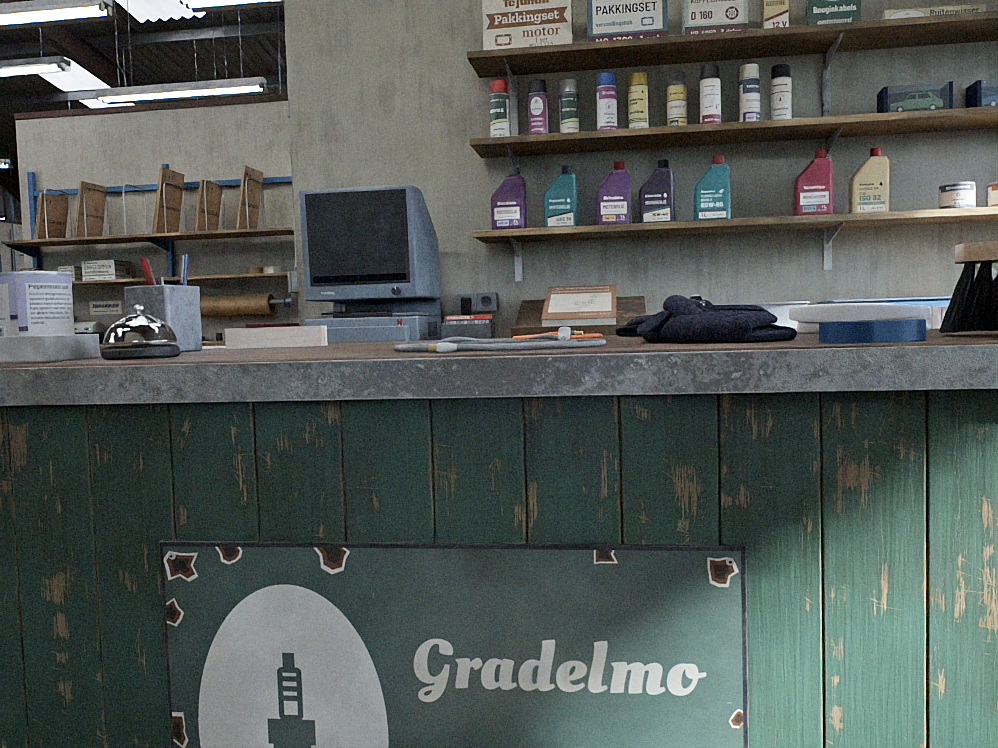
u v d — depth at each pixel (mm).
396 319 2739
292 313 6222
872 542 801
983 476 783
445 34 3044
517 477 845
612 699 841
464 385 820
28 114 6410
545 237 2899
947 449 786
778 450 808
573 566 838
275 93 14797
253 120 6171
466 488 854
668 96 2823
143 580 911
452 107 3057
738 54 2838
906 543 797
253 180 5994
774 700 823
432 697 868
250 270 6009
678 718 833
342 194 2727
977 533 787
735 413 811
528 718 855
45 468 919
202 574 895
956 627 795
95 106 15322
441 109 3063
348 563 872
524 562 845
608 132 2739
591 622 839
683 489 823
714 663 825
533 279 3055
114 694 924
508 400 842
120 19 12296
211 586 895
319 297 2781
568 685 847
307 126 3138
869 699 810
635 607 832
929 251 2859
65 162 6401
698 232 2888
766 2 2724
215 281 6291
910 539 796
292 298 6080
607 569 834
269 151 6168
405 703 872
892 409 791
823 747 822
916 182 2851
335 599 876
